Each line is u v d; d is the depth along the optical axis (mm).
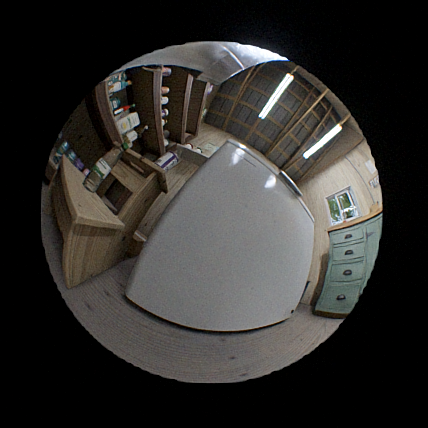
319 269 503
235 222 254
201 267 198
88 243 74
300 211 392
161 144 697
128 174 236
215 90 784
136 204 254
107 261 156
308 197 1235
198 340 91
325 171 799
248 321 159
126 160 295
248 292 200
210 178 276
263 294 205
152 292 143
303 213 402
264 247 256
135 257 410
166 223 208
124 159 294
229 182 290
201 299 169
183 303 154
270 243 266
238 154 358
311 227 409
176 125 783
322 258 542
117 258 225
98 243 110
